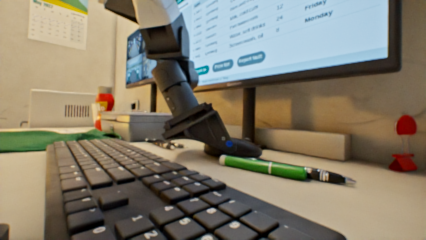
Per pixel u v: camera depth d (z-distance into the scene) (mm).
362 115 386
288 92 501
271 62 386
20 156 337
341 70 297
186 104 353
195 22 578
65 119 946
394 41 254
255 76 413
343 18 297
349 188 225
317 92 449
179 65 412
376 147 368
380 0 265
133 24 1345
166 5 318
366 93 382
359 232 139
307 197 197
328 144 382
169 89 366
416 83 332
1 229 115
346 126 405
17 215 150
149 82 809
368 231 140
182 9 634
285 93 507
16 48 1238
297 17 350
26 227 135
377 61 266
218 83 498
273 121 530
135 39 935
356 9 285
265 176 261
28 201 173
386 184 242
